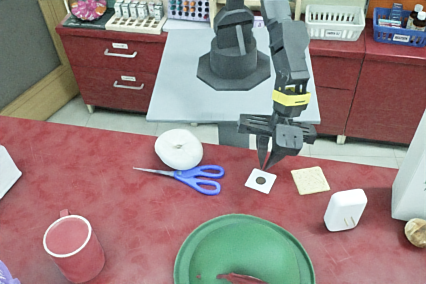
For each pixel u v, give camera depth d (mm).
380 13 1867
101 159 924
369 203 796
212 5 1809
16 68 2238
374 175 843
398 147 2207
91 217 816
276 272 586
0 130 1015
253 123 762
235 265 608
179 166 845
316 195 817
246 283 576
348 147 2230
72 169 909
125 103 2397
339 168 862
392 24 1782
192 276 693
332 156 2193
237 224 688
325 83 1954
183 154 852
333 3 1954
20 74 2275
